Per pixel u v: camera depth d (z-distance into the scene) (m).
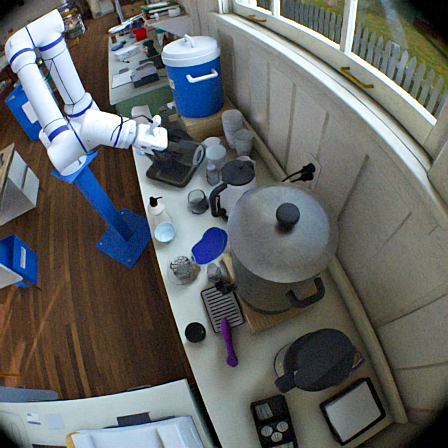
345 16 0.417
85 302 1.869
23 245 1.932
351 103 0.478
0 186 1.655
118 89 1.852
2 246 1.851
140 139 0.770
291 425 0.605
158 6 1.424
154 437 0.537
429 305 0.438
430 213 0.380
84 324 1.775
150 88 1.798
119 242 2.105
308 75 0.569
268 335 0.818
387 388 0.605
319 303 0.850
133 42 2.532
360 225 0.674
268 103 0.990
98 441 0.524
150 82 1.814
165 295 1.851
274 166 1.089
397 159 0.402
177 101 1.174
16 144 3.299
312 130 0.749
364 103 0.478
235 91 1.287
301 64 0.581
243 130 1.135
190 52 0.920
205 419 0.759
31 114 2.849
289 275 0.458
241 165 0.883
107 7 8.303
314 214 0.502
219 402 0.716
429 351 0.439
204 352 0.811
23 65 0.645
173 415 0.684
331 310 0.830
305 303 0.486
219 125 1.259
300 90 0.711
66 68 0.874
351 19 0.415
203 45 0.952
